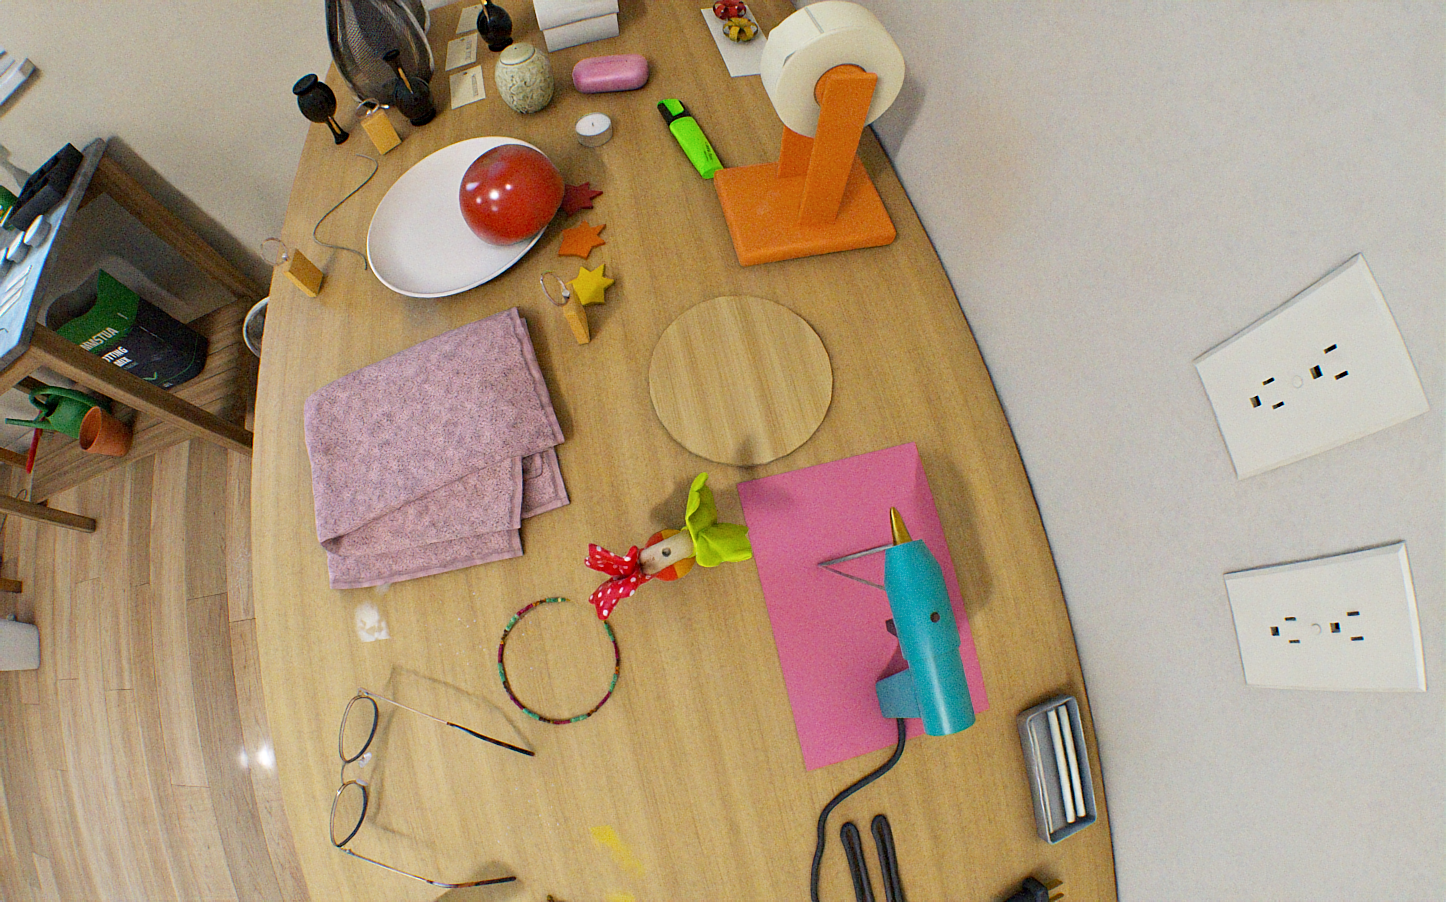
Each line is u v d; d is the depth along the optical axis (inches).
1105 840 12.54
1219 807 8.53
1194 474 9.53
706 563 12.41
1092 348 12.20
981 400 16.78
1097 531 13.29
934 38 14.31
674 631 14.68
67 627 39.03
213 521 44.08
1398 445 4.58
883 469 16.02
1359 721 5.11
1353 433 5.38
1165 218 8.74
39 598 39.59
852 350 17.20
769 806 13.28
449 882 12.26
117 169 23.03
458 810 12.98
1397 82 2.92
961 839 12.86
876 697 14.11
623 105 20.54
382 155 20.00
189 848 33.37
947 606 10.55
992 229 15.10
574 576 15.08
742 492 15.78
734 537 12.90
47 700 35.67
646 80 20.56
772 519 15.56
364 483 14.56
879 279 18.03
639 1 23.25
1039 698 14.05
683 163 19.49
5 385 18.06
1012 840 12.76
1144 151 8.64
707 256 18.18
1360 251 4.65
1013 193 13.56
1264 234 6.49
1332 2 3.30
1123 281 10.52
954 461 16.17
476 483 15.02
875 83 11.93
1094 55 8.83
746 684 14.28
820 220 17.36
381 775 13.14
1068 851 12.53
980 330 17.36
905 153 18.77
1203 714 9.44
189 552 42.99
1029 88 11.32
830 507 15.67
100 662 38.35
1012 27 10.90
